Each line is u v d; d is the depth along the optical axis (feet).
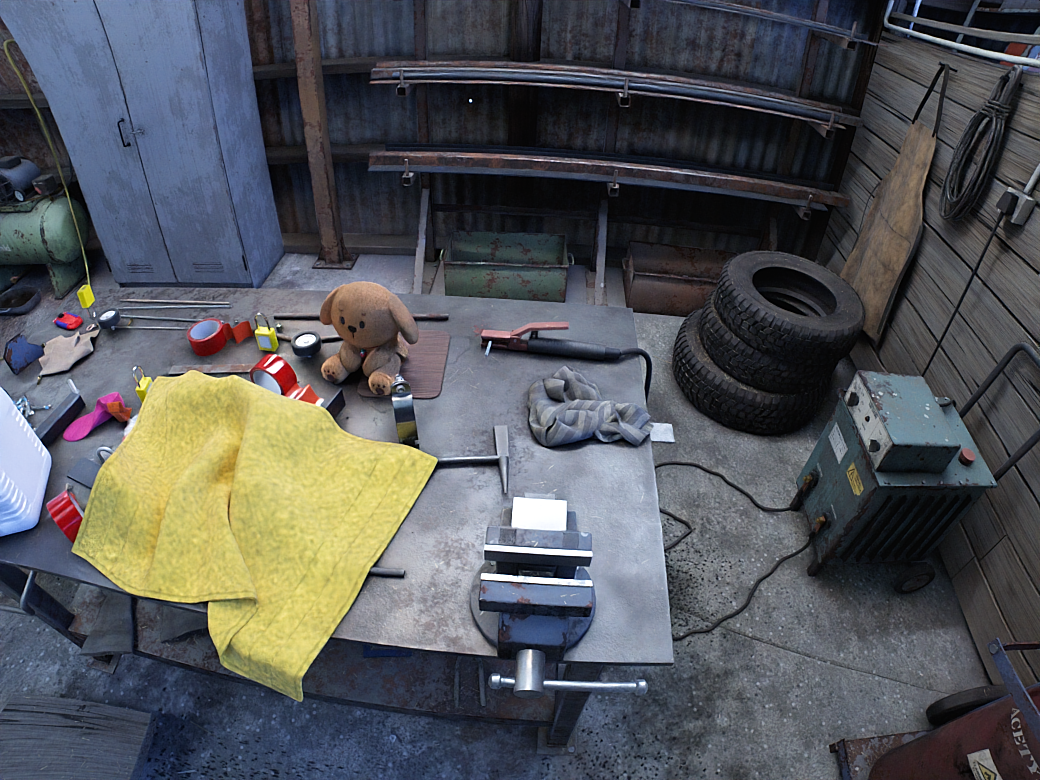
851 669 4.618
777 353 6.114
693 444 6.757
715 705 4.439
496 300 4.178
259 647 2.178
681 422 7.025
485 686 3.865
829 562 5.066
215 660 3.790
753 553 5.630
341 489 2.812
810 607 5.138
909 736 3.932
